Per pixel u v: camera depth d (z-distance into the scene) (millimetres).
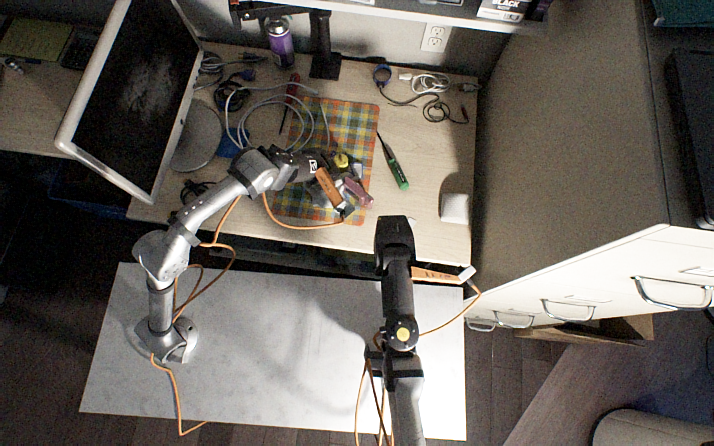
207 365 993
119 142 794
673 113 462
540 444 1518
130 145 828
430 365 1007
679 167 439
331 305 1050
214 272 1070
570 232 593
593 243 530
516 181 837
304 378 989
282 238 999
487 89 1166
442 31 1051
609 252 526
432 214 1031
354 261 1459
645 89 473
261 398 971
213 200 661
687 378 1612
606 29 572
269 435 1506
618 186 494
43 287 1584
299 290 1060
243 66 1168
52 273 1621
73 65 1139
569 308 986
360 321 1038
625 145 492
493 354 1624
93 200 1715
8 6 1200
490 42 1072
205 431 1505
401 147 1093
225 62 1142
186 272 1068
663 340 1659
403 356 726
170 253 633
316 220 1017
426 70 1211
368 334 1028
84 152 706
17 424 1495
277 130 1100
